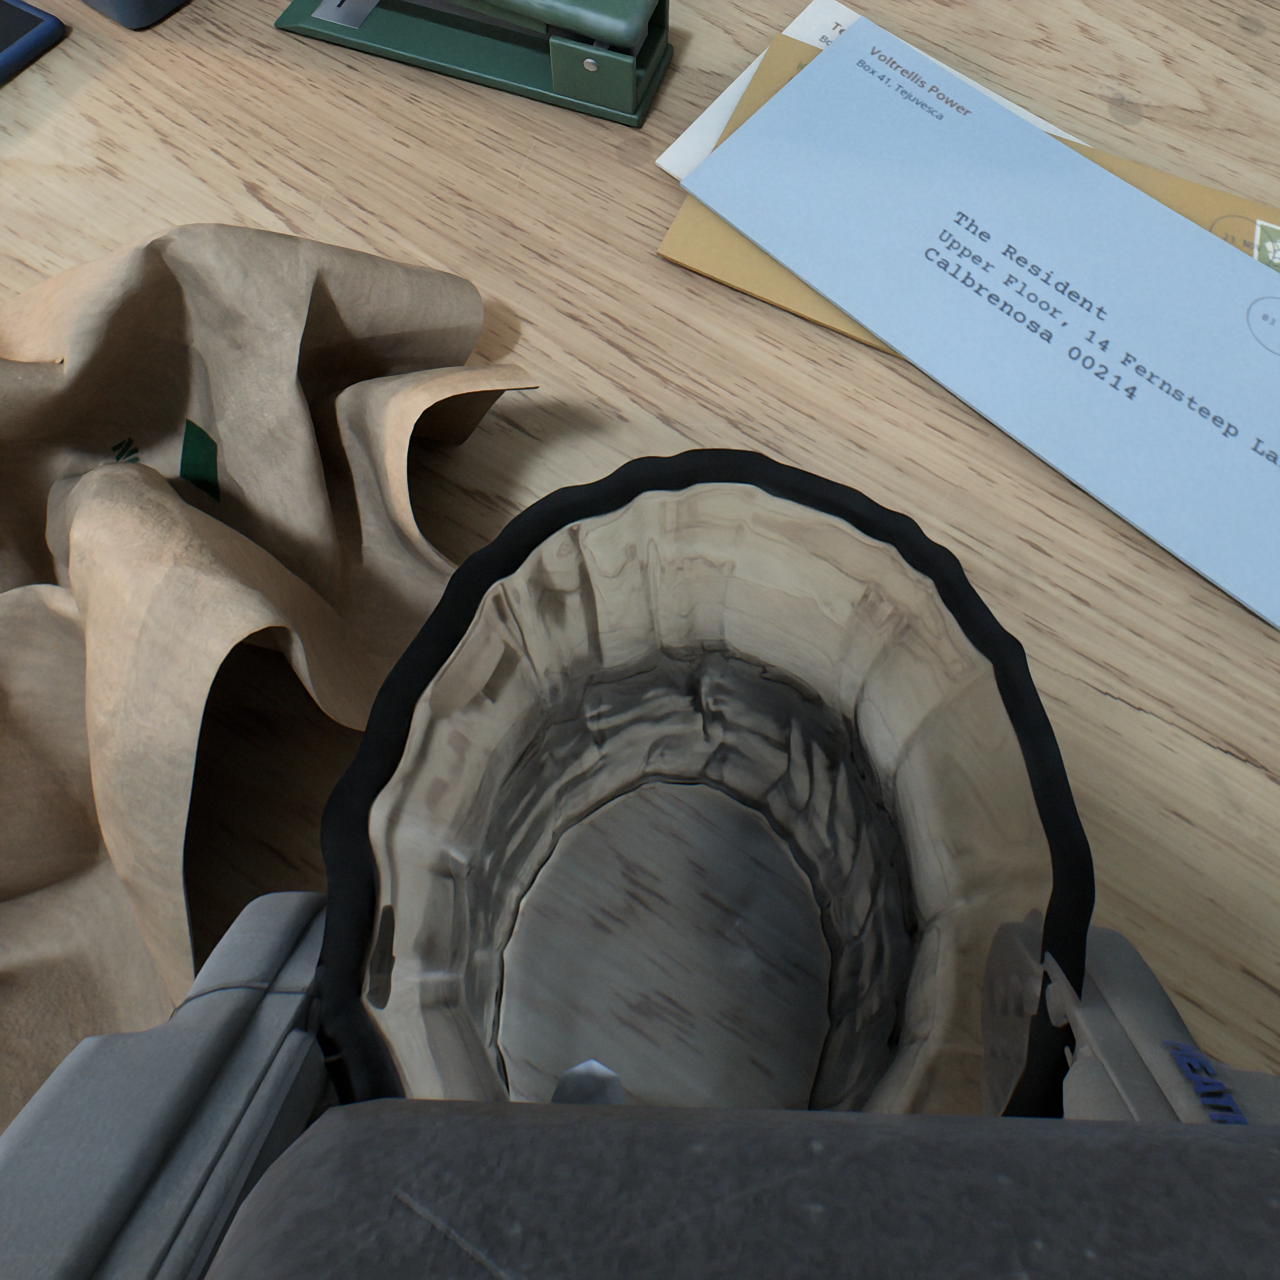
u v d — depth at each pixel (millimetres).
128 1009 226
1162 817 273
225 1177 69
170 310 286
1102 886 262
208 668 195
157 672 199
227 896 248
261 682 277
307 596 251
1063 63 449
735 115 406
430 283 311
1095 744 282
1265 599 301
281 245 282
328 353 303
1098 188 397
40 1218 63
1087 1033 89
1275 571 307
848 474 325
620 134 406
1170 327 359
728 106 411
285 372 274
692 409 335
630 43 383
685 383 341
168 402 300
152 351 291
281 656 281
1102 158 410
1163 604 307
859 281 362
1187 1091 81
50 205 366
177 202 371
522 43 423
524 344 345
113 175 376
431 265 362
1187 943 256
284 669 279
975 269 369
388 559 291
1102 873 264
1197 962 254
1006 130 412
